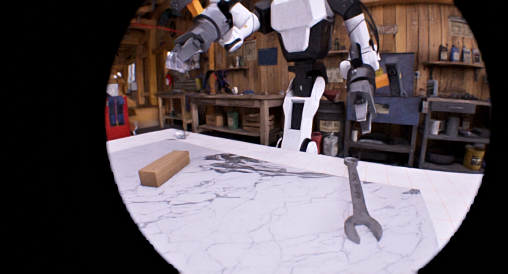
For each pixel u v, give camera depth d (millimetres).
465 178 333
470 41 1681
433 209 249
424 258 158
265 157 486
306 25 696
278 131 2820
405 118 1625
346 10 664
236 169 403
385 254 176
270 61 2935
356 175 365
